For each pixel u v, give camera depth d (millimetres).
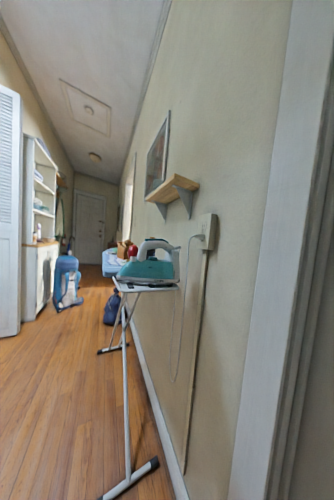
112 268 580
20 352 1210
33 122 1954
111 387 1035
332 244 288
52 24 1267
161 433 789
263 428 310
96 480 637
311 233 265
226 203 462
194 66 690
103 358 1267
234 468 369
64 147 3161
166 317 840
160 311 930
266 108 357
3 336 1325
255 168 376
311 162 259
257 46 389
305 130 270
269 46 358
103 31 1265
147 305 1202
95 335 1537
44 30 1313
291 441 307
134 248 698
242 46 435
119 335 1591
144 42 1298
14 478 613
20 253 1364
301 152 273
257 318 334
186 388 615
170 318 791
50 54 1490
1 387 938
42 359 1175
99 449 730
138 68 1502
